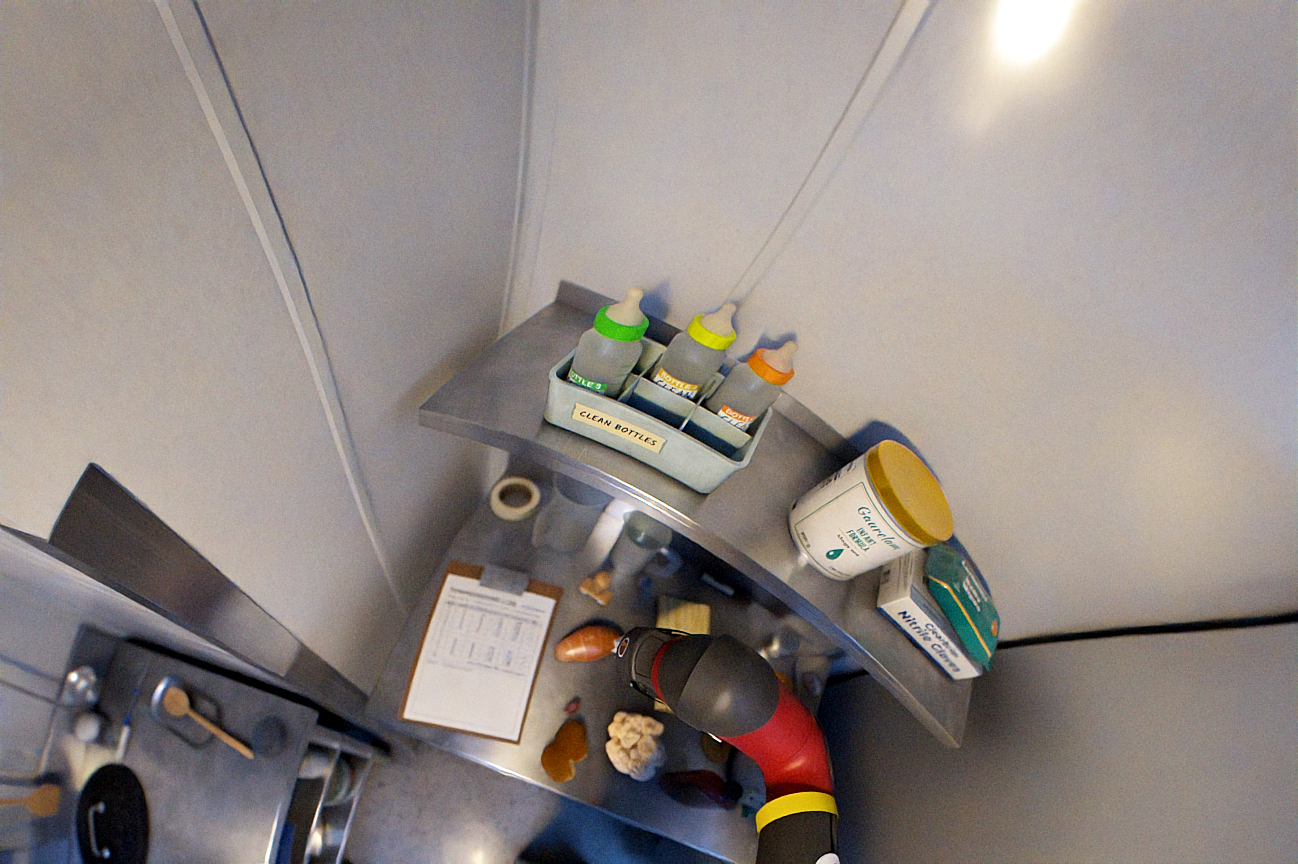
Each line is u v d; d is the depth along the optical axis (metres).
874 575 0.463
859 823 0.827
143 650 0.353
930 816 0.676
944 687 0.546
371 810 1.367
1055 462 0.224
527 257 0.155
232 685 0.479
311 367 0.112
